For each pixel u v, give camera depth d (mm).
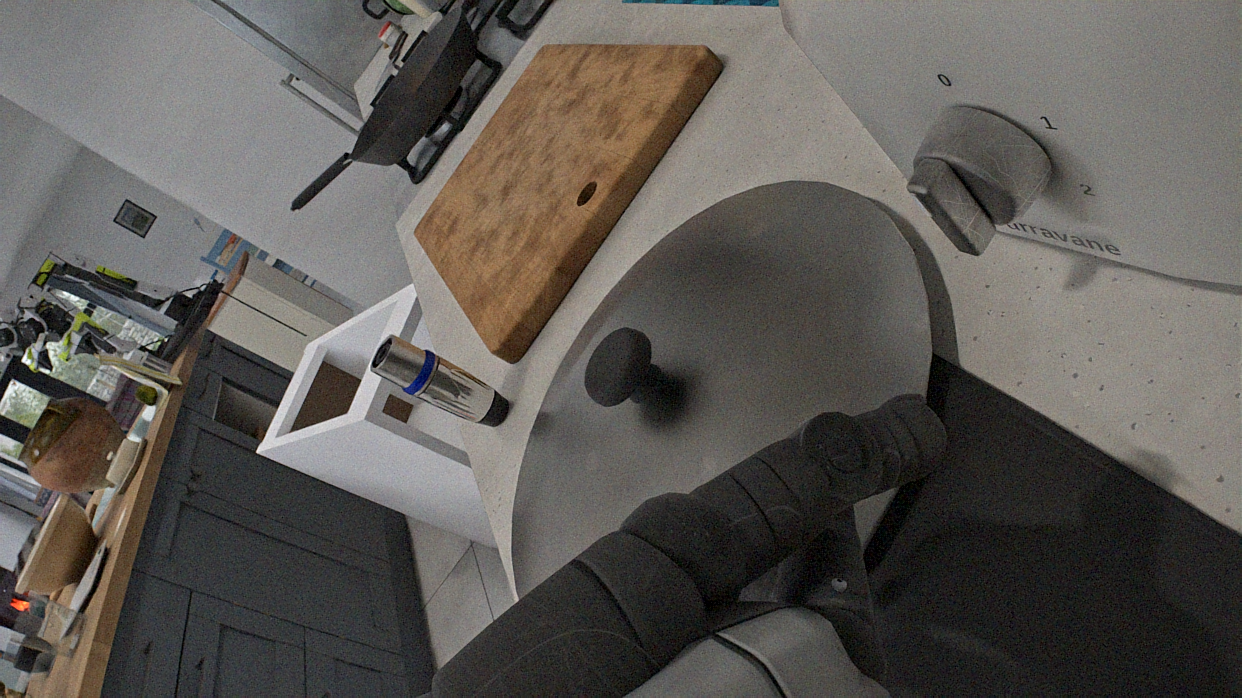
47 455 1964
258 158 3314
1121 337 215
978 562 210
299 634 1685
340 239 3605
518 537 368
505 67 1038
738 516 117
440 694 92
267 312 3752
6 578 7967
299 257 3557
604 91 586
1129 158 165
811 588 118
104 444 2081
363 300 3766
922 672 205
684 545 110
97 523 2070
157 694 1278
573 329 469
